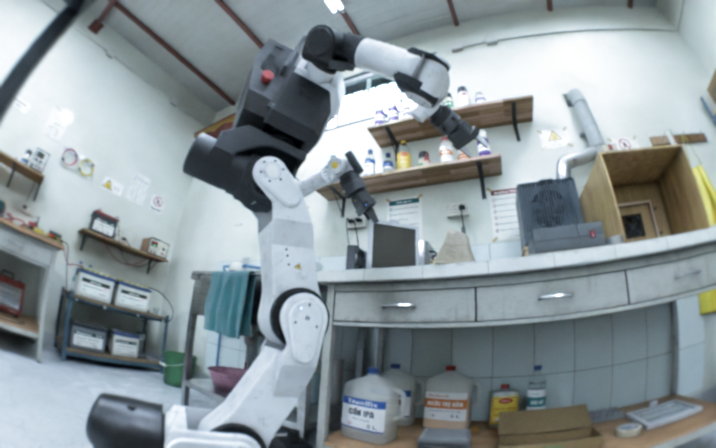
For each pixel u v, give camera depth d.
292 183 0.709
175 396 1.463
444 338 1.340
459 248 0.980
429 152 1.774
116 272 2.103
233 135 0.682
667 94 1.091
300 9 2.104
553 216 1.078
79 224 1.821
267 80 0.726
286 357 0.574
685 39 1.019
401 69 0.659
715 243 0.461
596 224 0.722
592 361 0.963
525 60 1.689
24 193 1.349
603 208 0.925
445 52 2.040
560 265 0.710
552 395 0.995
